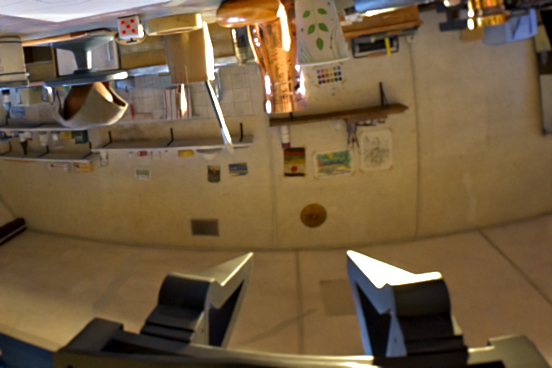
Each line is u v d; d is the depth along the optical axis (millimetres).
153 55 2300
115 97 829
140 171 2913
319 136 2309
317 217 2257
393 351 70
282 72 555
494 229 1585
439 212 1846
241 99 2572
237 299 138
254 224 2476
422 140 1961
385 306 84
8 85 580
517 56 1642
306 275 1959
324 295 1694
